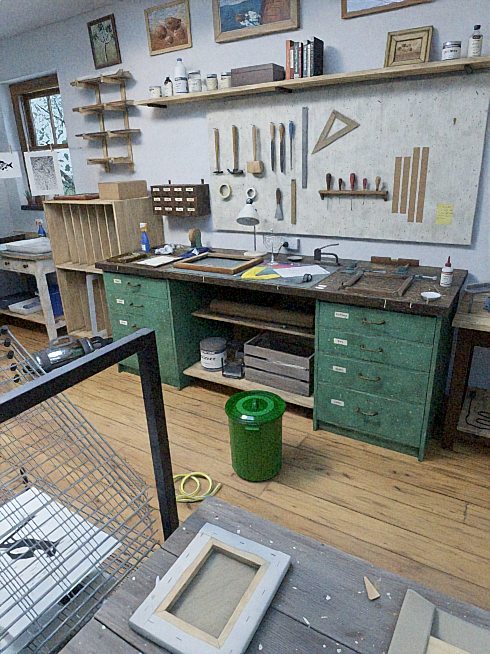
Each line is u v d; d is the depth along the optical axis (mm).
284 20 2642
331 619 754
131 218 3400
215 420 2786
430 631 724
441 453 2392
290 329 2751
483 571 1698
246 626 728
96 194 3692
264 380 2893
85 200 3472
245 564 864
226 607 780
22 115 4423
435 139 2431
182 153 3388
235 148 3062
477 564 1730
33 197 4620
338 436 2579
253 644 718
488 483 2157
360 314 2233
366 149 2641
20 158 4603
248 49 2849
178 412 2890
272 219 3131
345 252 2965
